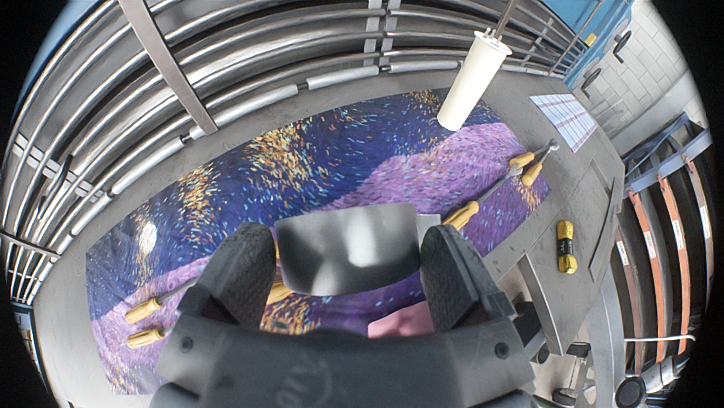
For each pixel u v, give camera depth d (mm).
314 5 223
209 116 211
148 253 182
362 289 82
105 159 185
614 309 186
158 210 205
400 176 248
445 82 346
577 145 351
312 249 85
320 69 329
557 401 567
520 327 277
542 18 273
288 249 92
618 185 334
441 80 348
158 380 119
